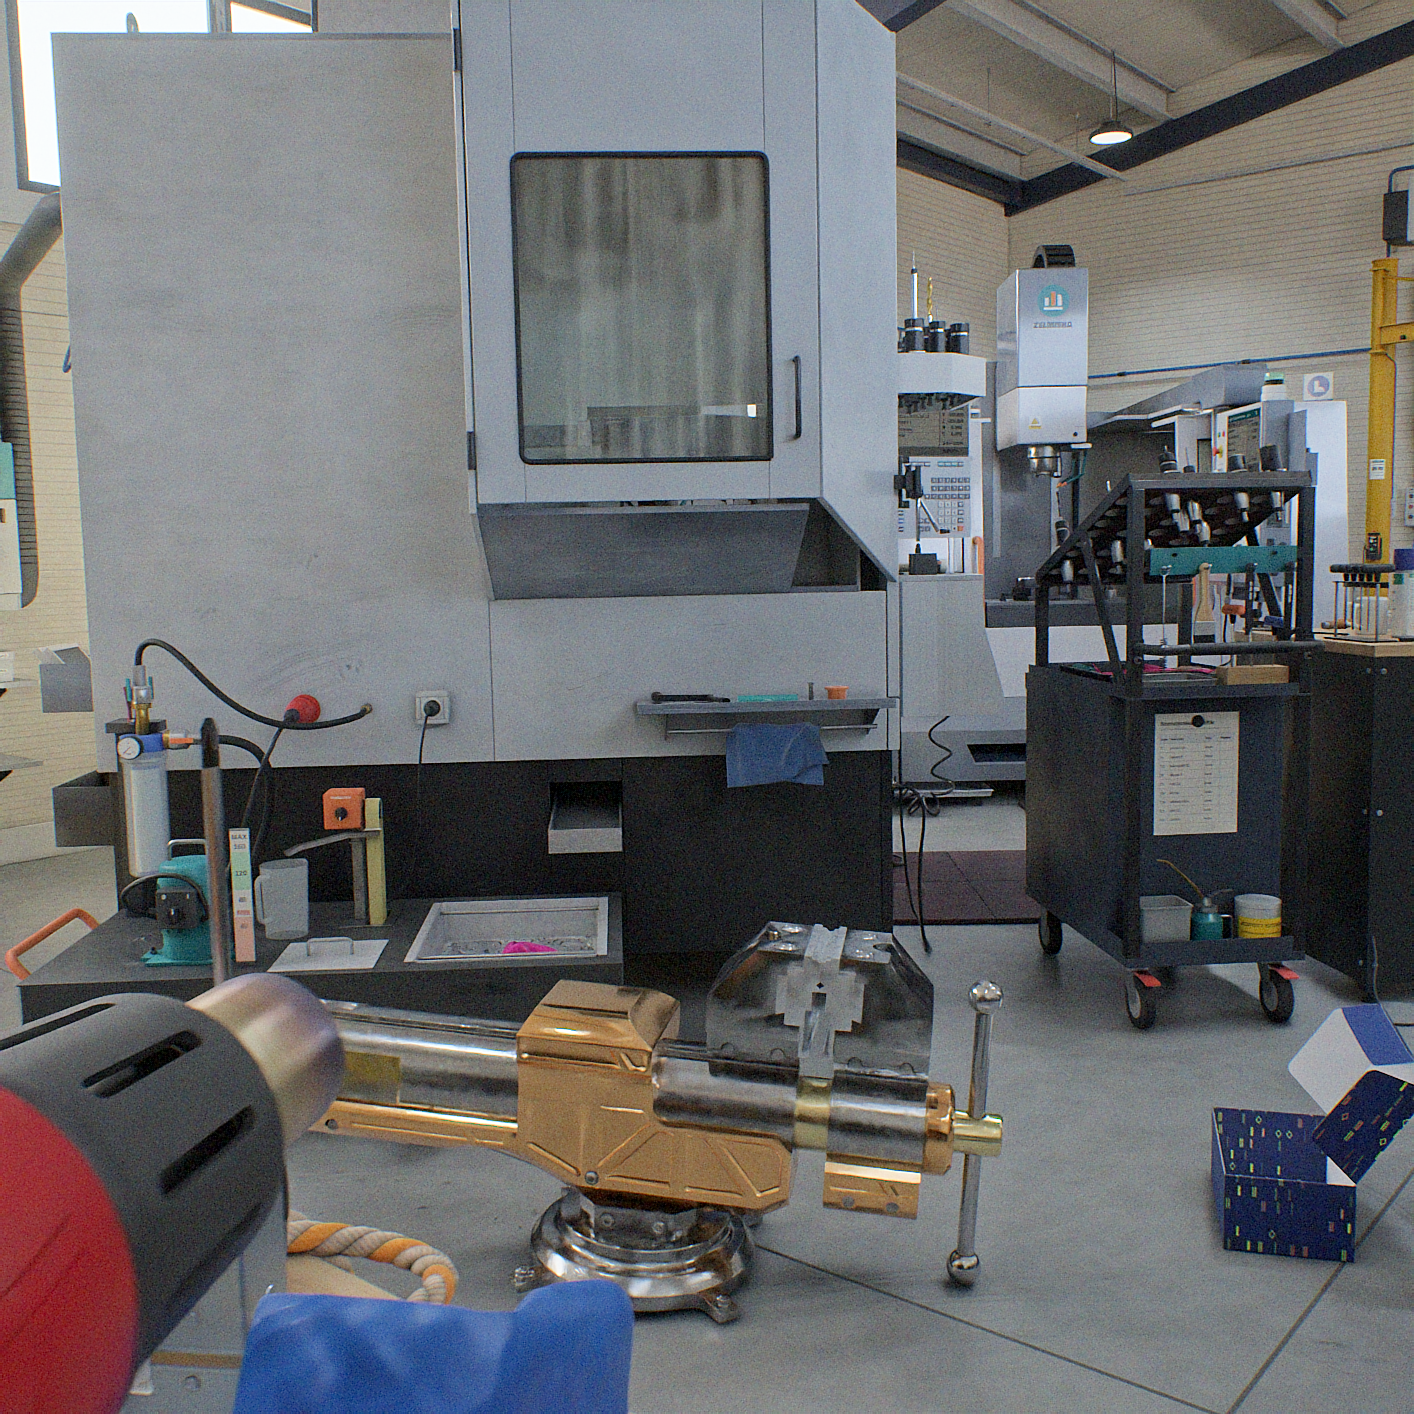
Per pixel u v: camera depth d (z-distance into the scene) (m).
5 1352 0.150
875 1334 2.131
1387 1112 2.273
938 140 10.474
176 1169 0.226
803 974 2.171
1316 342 10.148
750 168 3.891
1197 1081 3.105
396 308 3.390
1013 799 6.608
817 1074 3.193
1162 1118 2.910
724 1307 2.168
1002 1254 2.364
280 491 3.417
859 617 3.530
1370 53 9.692
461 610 3.471
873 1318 2.176
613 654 3.504
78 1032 0.219
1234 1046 3.316
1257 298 10.376
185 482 3.402
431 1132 2.302
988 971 3.941
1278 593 5.777
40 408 5.641
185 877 2.922
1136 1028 3.453
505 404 3.031
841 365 3.158
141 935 3.207
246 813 3.225
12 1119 0.178
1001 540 7.446
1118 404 11.109
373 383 3.404
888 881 3.624
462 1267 2.358
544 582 3.398
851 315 3.201
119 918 3.365
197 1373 0.411
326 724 3.283
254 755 3.277
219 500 3.411
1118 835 3.500
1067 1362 2.048
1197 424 6.333
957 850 5.522
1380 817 3.548
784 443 3.074
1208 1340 2.097
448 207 3.373
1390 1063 2.268
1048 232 11.343
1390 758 3.535
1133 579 3.307
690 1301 2.196
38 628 5.679
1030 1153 2.755
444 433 3.426
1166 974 3.880
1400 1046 2.332
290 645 3.455
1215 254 10.537
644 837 3.575
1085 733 3.629
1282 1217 2.334
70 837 3.580
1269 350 10.356
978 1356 2.068
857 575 3.550
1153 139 10.677
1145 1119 2.906
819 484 3.088
